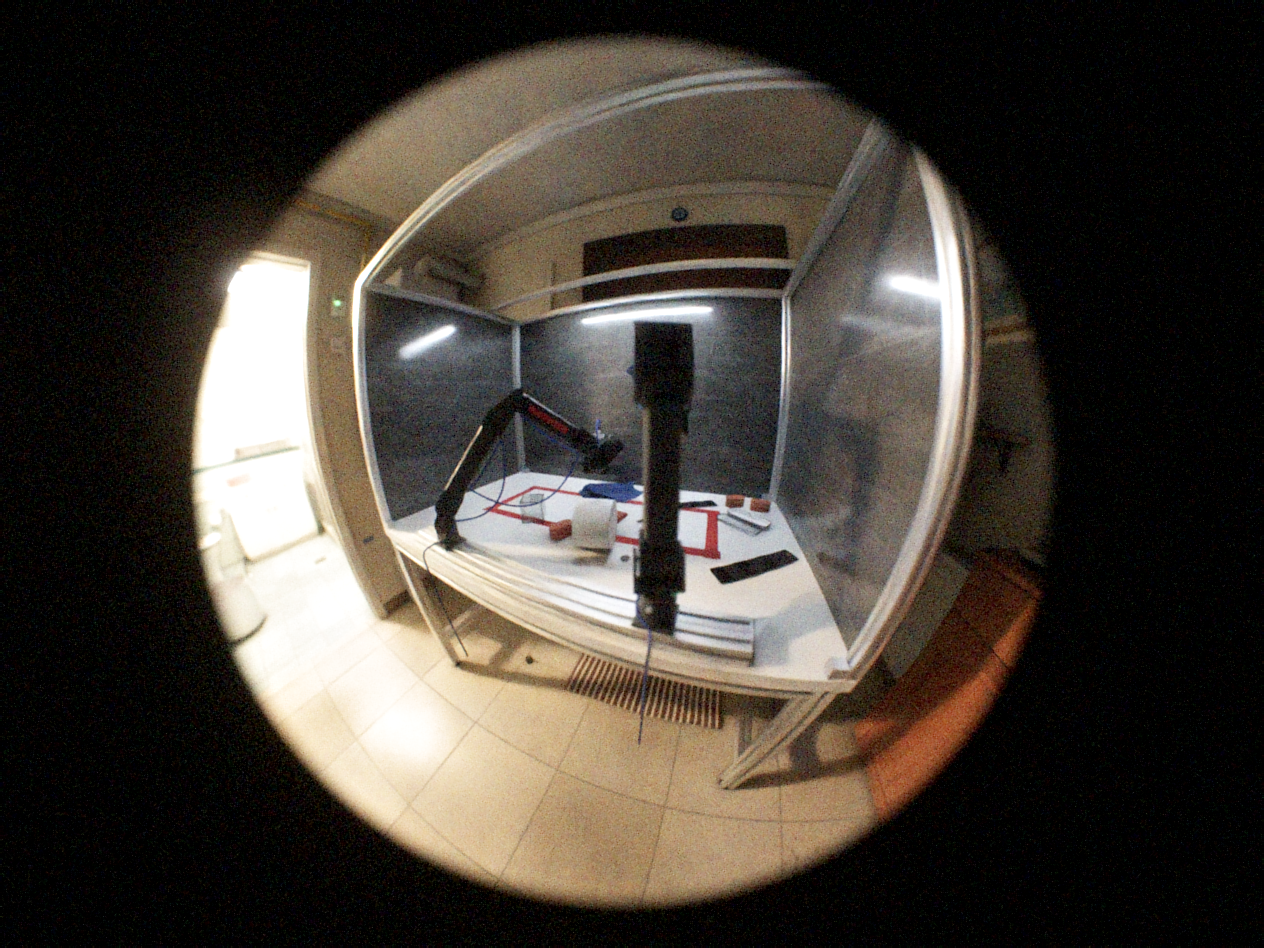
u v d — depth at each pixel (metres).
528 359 1.223
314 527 1.607
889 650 0.654
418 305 0.681
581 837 0.333
